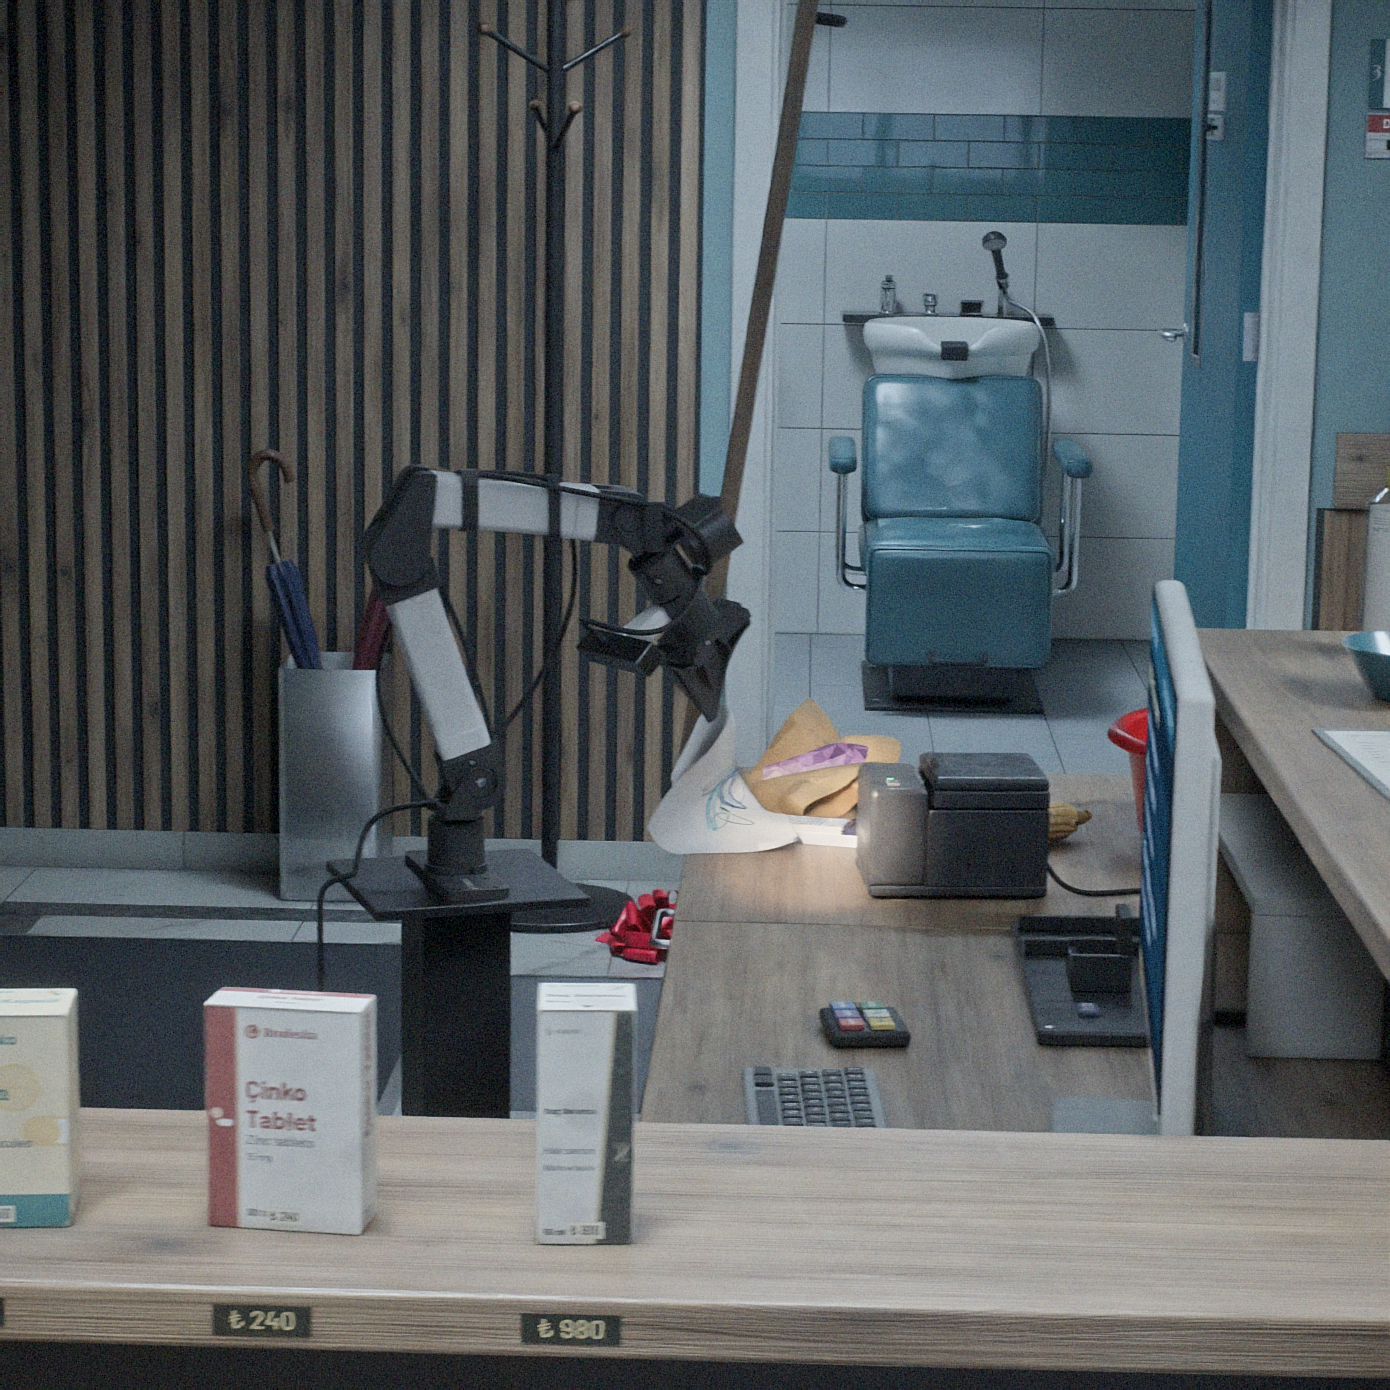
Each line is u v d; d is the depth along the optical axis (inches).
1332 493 254.59
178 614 259.22
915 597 328.08
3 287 255.09
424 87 251.22
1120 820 152.75
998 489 347.80
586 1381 65.41
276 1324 58.73
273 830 262.34
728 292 253.48
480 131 251.66
